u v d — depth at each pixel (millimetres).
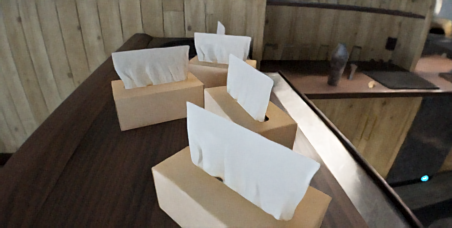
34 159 428
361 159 543
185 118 647
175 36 1576
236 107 521
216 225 277
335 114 1342
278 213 271
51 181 411
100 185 423
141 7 1457
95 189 413
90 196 398
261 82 454
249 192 294
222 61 800
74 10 1397
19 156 428
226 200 297
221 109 512
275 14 1571
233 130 290
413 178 1757
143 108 579
